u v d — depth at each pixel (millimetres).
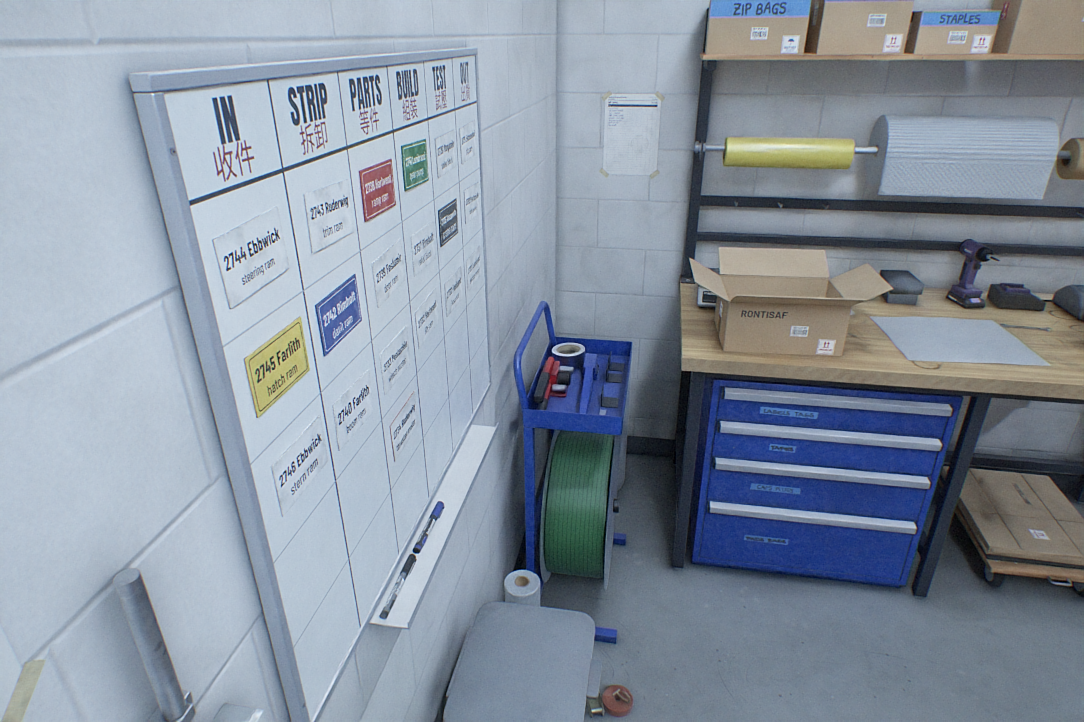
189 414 636
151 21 556
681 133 2558
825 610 2339
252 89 666
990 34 2039
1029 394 1947
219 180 627
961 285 2478
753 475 2299
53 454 493
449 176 1299
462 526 1652
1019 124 2135
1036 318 2353
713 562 2489
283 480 772
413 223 1127
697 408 2210
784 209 2612
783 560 2430
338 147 850
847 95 2407
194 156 591
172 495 621
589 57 2500
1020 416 2804
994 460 2833
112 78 521
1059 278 2546
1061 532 2419
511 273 2002
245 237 668
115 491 553
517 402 2237
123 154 537
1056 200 2435
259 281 697
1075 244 2486
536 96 2185
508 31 1754
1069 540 2381
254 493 714
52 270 481
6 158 442
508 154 1854
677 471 2762
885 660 2151
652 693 2049
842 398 2106
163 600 619
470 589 1779
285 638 799
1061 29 1984
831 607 2351
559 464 2136
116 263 538
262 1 703
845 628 2268
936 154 2248
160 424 599
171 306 602
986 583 2448
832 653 2177
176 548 632
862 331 2261
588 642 1583
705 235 2667
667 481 3015
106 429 540
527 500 2027
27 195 458
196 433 648
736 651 2186
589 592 2420
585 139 2629
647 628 2273
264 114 689
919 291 2453
